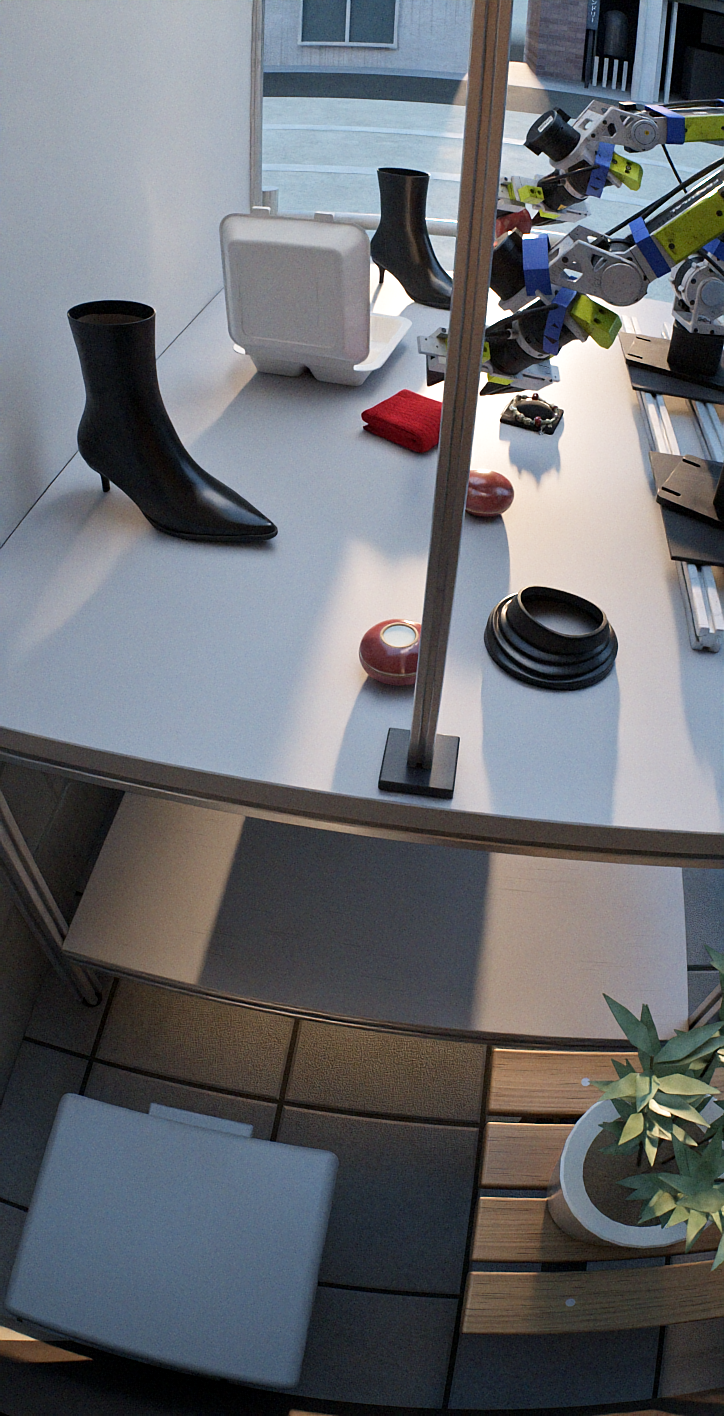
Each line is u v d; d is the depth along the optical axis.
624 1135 0.436
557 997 0.998
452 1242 0.874
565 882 1.149
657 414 1.163
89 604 0.829
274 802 0.684
